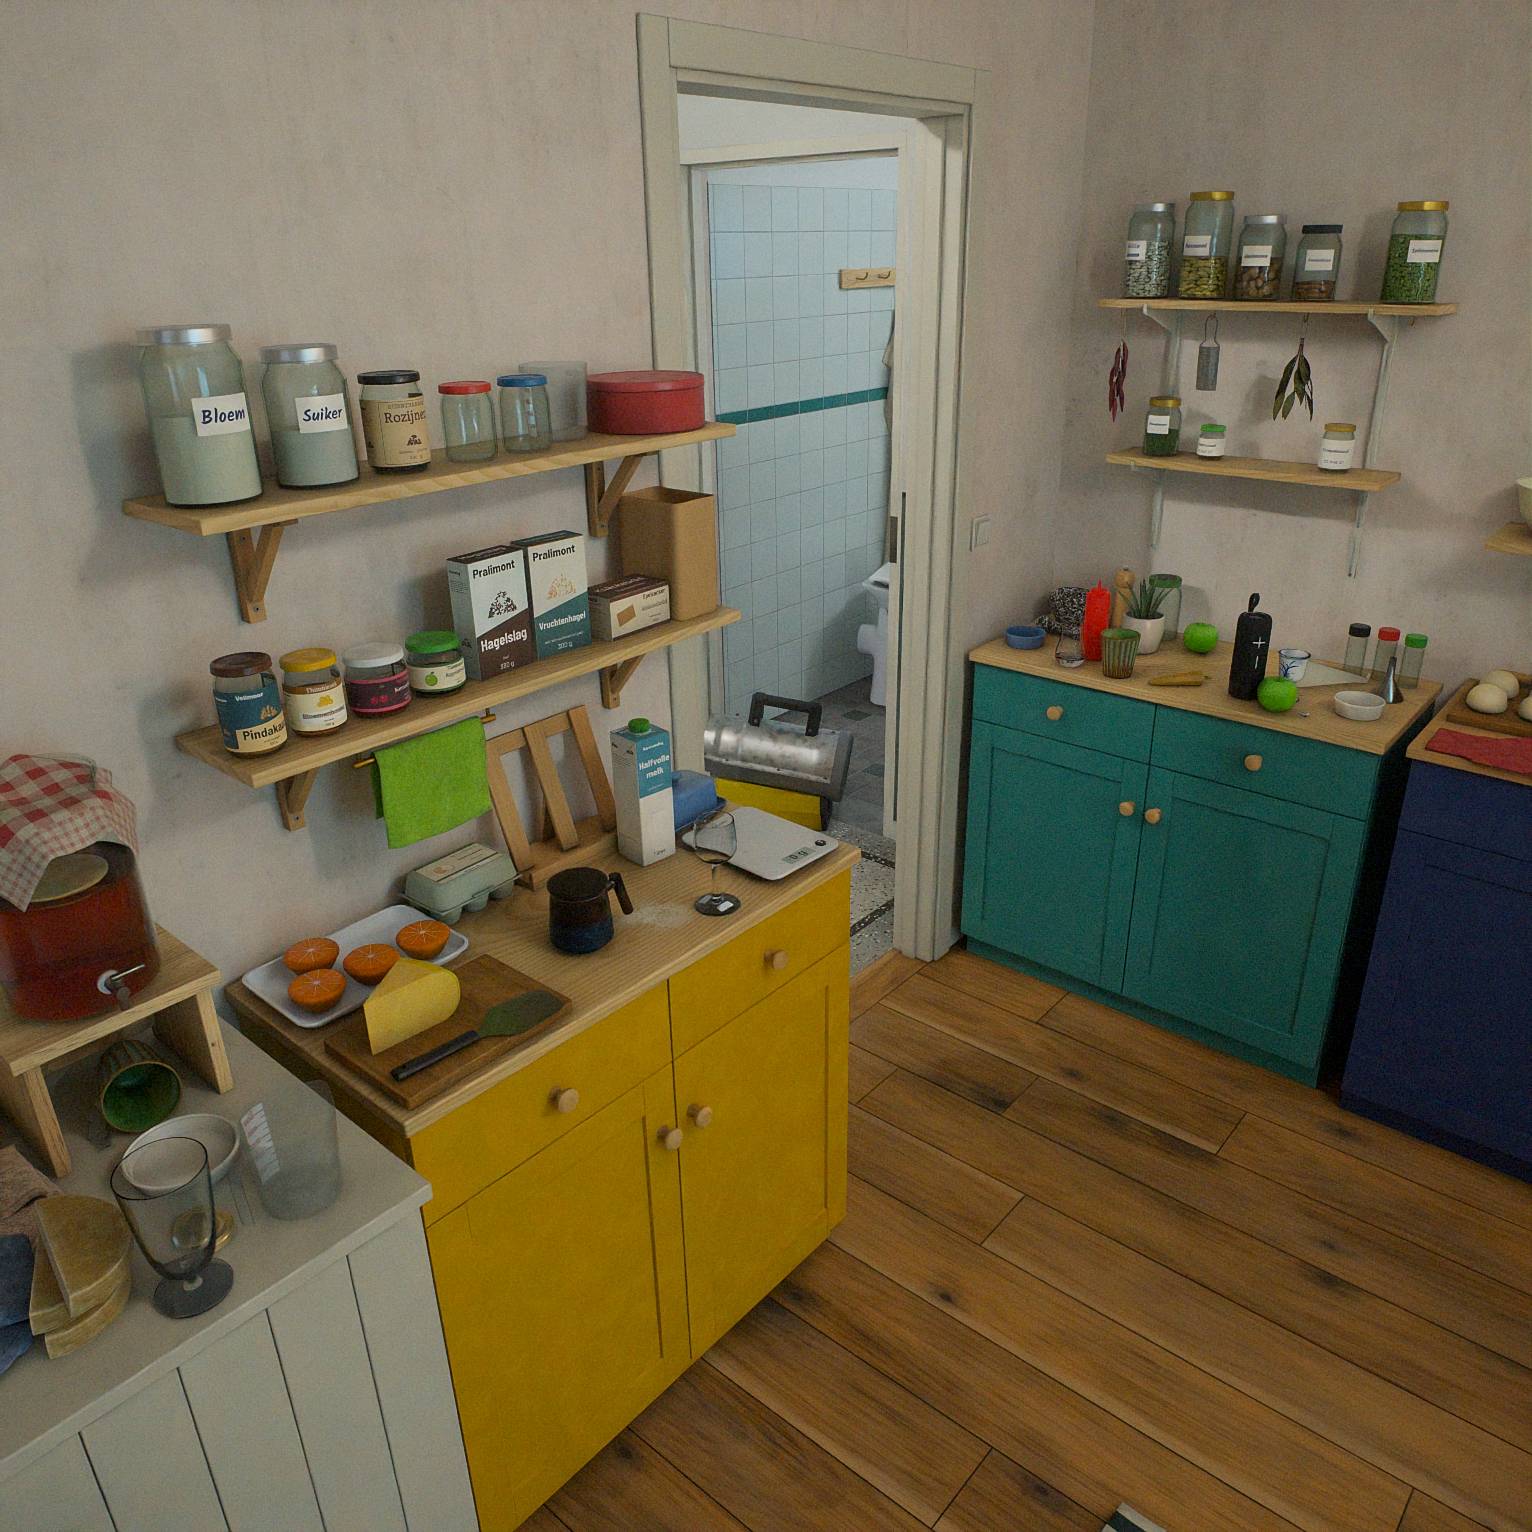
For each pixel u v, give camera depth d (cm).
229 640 154.7
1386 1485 186.0
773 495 461.7
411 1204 128.1
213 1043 141.3
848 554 507.8
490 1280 159.7
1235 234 267.4
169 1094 140.7
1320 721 246.9
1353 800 244.1
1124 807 276.2
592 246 182.6
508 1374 167.4
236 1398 118.2
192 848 157.9
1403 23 234.3
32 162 124.8
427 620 177.0
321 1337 124.7
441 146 159.7
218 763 144.9
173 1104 139.7
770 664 486.3
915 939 326.4
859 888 364.5
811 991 201.4
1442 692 269.1
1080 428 306.4
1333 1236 233.5
